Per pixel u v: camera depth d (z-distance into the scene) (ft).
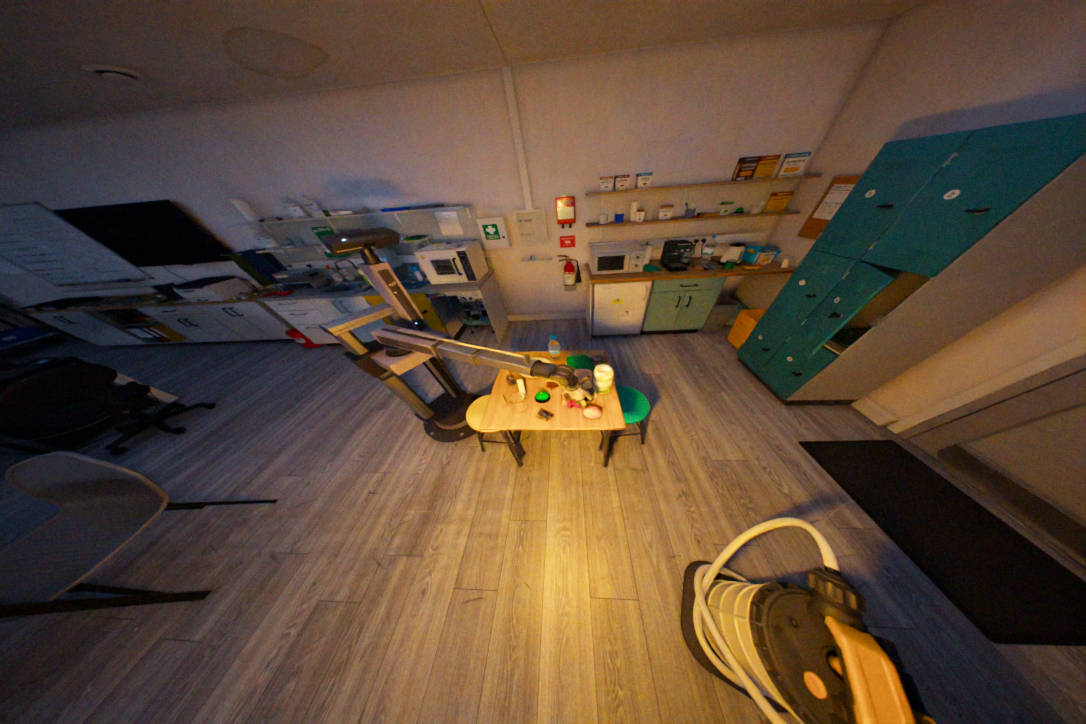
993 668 2.565
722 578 3.216
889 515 3.727
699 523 3.826
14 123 5.899
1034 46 3.217
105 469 3.179
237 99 5.632
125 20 3.219
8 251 8.768
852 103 5.240
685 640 2.850
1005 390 3.593
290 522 4.261
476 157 6.329
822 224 5.979
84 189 7.189
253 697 2.740
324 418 6.329
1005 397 3.597
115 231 7.852
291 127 5.995
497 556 3.655
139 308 9.022
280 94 5.561
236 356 9.486
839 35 4.721
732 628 2.267
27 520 4.619
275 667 2.910
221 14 3.251
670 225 7.439
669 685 2.616
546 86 5.347
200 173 6.791
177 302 8.873
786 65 5.021
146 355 10.106
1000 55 3.466
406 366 3.830
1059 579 3.051
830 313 4.178
